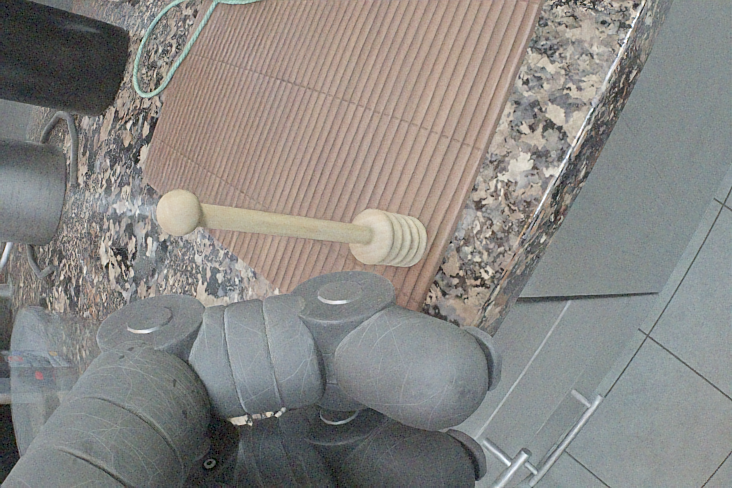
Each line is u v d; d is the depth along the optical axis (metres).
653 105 0.295
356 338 0.089
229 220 0.145
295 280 0.255
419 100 0.218
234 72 0.302
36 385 0.389
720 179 0.747
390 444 0.093
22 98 0.371
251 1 0.296
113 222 0.398
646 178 0.366
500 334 0.309
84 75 0.389
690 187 0.541
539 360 0.420
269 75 0.281
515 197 0.193
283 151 0.268
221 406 0.090
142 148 0.375
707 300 0.863
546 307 0.346
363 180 0.234
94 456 0.060
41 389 0.393
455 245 0.207
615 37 0.169
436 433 0.096
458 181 0.204
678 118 0.356
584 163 0.191
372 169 0.231
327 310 0.093
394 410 0.084
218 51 0.316
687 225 0.676
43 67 0.358
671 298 0.913
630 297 0.606
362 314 0.091
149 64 0.386
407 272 0.216
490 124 0.197
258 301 0.097
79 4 0.554
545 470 0.675
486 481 0.617
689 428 0.855
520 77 0.194
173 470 0.070
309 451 0.097
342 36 0.249
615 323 0.617
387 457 0.092
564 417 0.786
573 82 0.180
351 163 0.239
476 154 0.200
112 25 0.414
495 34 0.197
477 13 0.203
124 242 0.382
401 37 0.226
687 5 0.259
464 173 0.203
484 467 0.094
